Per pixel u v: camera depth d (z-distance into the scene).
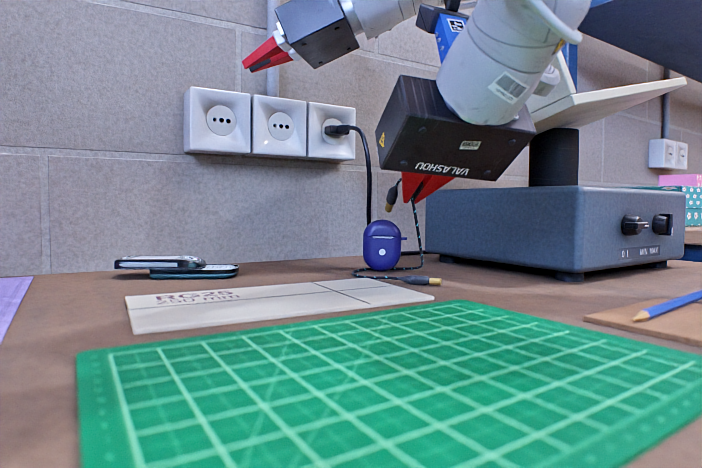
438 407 0.188
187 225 0.646
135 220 0.609
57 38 0.548
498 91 0.335
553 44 0.304
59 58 0.550
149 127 0.612
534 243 0.538
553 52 0.313
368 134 0.802
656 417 0.175
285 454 0.151
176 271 0.513
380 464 0.145
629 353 0.255
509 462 0.146
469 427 0.170
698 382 0.209
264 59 0.592
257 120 0.647
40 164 0.546
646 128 1.333
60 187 0.559
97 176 0.581
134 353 0.250
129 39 0.592
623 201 0.535
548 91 0.396
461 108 0.358
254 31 0.683
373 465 0.145
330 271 0.590
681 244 0.630
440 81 0.366
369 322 0.325
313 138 0.695
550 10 0.283
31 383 0.209
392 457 0.149
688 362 0.238
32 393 0.198
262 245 0.708
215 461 0.145
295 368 0.232
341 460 0.147
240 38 0.672
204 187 0.656
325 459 0.148
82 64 0.564
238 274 0.557
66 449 0.153
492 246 0.593
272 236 0.716
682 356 0.248
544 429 0.168
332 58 0.640
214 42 0.652
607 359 0.245
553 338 0.286
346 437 0.163
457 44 0.344
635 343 0.273
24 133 0.535
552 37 0.298
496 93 0.336
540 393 0.201
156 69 0.612
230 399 0.193
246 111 0.637
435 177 0.470
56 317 0.334
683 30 1.032
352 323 0.322
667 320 0.322
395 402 0.192
